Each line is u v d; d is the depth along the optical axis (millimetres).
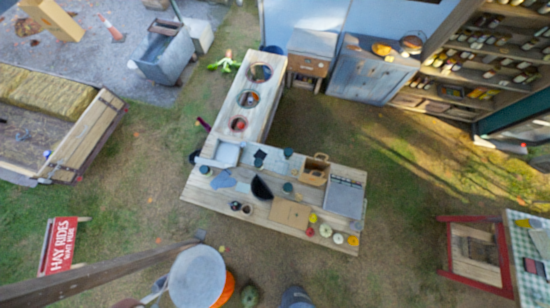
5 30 3645
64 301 1977
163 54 2510
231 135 1861
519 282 1324
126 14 3734
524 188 2289
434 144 2538
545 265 1358
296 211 1522
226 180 1647
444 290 1934
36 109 2087
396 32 2154
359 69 2260
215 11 3699
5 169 2053
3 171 2045
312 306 1507
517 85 2022
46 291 698
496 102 2334
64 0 3959
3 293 605
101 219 2283
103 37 3499
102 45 3420
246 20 3561
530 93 2001
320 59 2283
